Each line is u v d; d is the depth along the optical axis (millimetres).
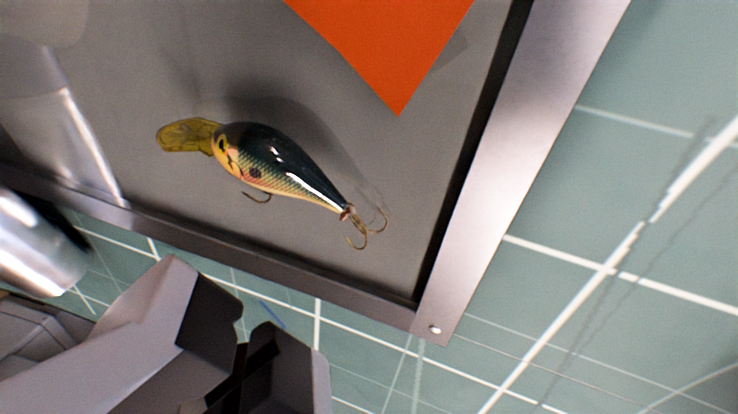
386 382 238
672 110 93
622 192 110
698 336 134
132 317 53
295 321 227
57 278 228
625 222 116
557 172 112
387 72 93
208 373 55
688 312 129
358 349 223
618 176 107
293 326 231
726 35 82
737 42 82
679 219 110
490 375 194
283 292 210
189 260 220
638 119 97
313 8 99
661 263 121
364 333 209
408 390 235
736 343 131
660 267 122
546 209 122
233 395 67
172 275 59
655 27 84
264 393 60
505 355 179
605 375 164
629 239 119
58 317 1598
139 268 248
